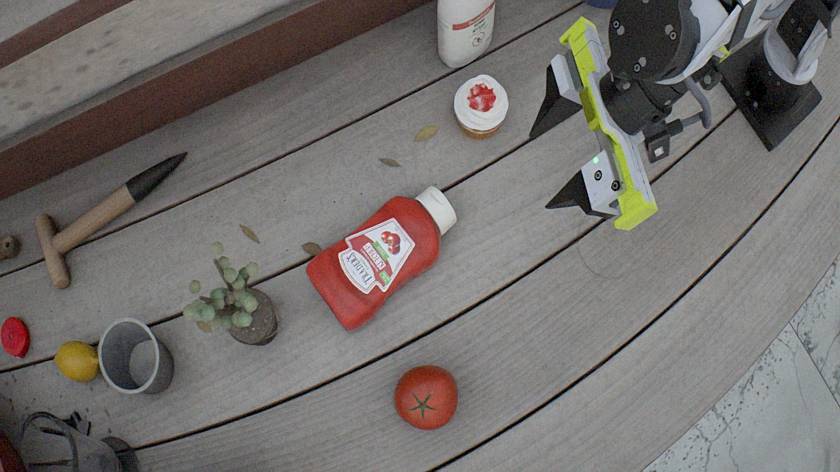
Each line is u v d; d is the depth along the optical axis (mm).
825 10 488
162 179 639
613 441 429
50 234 573
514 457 434
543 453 433
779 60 603
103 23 588
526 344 512
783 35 576
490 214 612
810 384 988
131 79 644
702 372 458
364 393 490
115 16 592
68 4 322
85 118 622
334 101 721
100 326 523
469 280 564
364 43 777
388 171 655
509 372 495
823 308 1122
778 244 532
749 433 958
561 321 524
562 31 769
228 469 429
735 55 698
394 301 554
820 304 1133
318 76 747
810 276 495
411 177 648
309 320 543
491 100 654
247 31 683
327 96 726
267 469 433
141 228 610
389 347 522
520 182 634
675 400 444
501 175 642
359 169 658
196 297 557
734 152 622
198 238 604
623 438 429
